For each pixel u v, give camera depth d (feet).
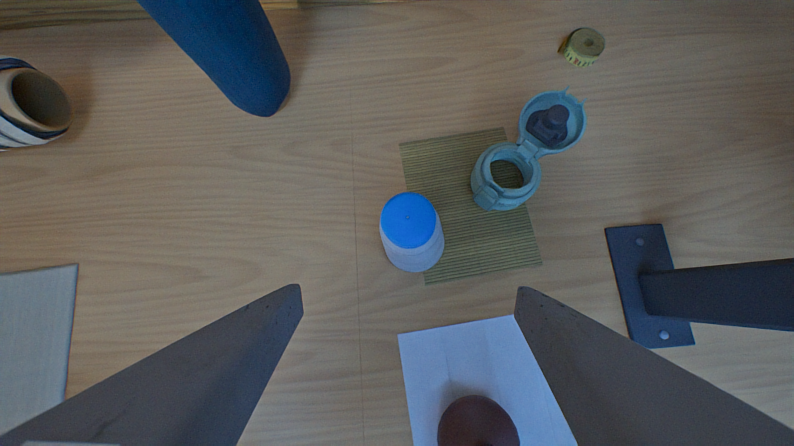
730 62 1.175
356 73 1.162
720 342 0.931
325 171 1.066
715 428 0.184
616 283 0.974
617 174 1.063
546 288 0.970
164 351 0.255
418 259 0.769
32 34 1.209
